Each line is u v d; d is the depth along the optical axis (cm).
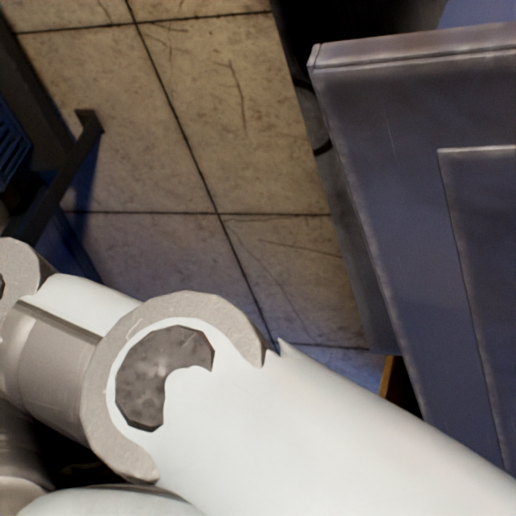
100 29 180.3
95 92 196.0
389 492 7.1
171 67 183.3
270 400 8.2
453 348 38.0
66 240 235.8
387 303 37.0
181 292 9.6
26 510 8.2
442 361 39.0
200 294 9.5
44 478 9.7
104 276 258.5
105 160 214.5
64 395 9.8
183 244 233.8
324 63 27.7
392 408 8.4
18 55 174.6
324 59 27.8
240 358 8.8
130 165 213.3
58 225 231.0
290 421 7.9
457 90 26.8
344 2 53.7
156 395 8.8
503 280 33.0
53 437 13.4
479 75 26.1
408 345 38.8
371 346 84.1
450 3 33.3
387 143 29.3
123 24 177.8
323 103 28.8
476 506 7.1
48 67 193.8
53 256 231.7
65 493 8.4
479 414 41.8
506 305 34.1
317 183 199.3
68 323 10.1
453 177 29.4
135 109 196.7
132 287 259.0
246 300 247.1
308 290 234.5
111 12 175.8
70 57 189.3
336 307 237.2
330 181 67.0
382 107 28.1
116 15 176.1
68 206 234.7
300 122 185.5
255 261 230.7
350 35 55.6
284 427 7.9
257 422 8.0
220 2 166.2
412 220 32.1
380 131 29.0
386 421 8.0
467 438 44.0
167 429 8.6
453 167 29.0
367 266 74.2
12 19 185.1
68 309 10.3
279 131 189.4
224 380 8.6
